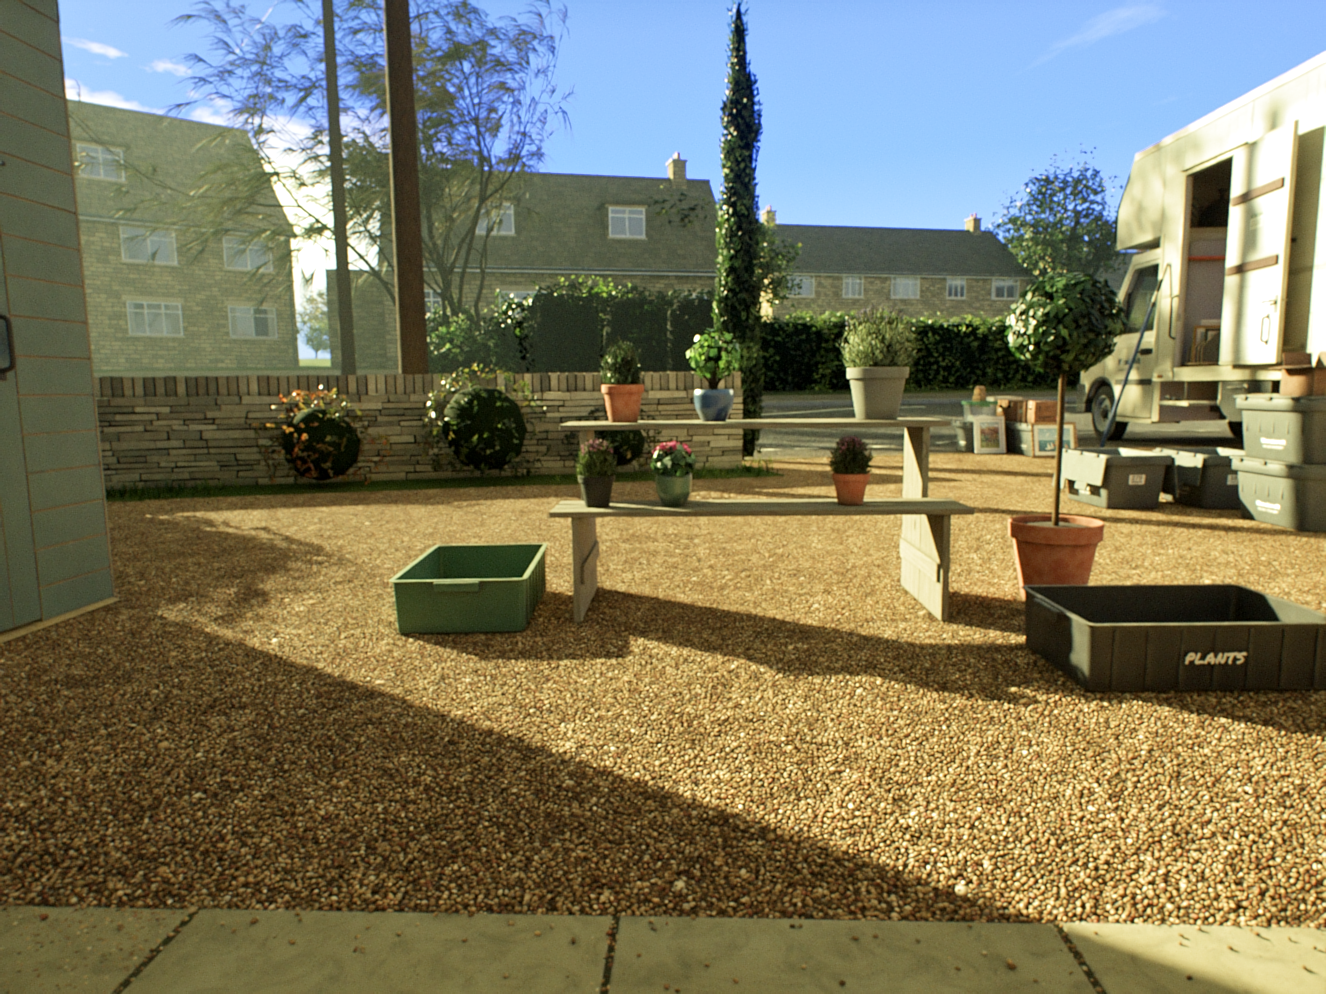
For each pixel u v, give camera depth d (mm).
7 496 2668
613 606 2964
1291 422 4289
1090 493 5257
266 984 1090
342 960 1135
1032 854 1370
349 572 3602
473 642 2582
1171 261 9127
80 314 2985
